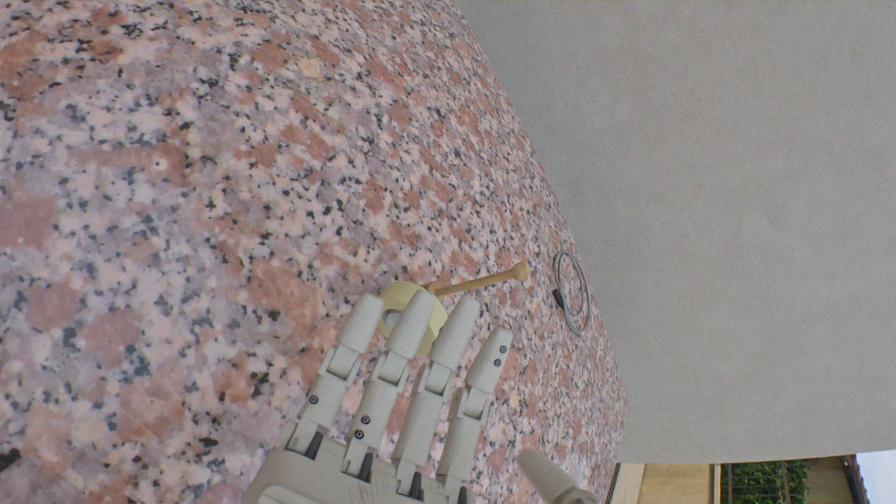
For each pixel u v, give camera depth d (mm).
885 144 318
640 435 927
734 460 741
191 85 183
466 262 352
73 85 125
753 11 388
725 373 692
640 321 797
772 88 427
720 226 595
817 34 333
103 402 116
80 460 99
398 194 304
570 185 772
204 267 173
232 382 169
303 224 229
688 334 726
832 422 520
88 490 97
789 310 544
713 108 515
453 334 144
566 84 674
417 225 312
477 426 132
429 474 250
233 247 189
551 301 479
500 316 374
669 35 505
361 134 288
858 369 455
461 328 145
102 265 131
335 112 272
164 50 170
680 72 525
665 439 874
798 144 433
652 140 618
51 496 84
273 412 181
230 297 181
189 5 185
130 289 140
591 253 810
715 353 694
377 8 354
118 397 122
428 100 377
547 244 515
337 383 122
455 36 483
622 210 721
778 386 604
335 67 283
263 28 233
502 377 351
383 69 332
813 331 516
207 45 194
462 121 420
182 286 161
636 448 956
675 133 583
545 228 524
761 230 539
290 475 83
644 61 558
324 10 289
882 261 377
